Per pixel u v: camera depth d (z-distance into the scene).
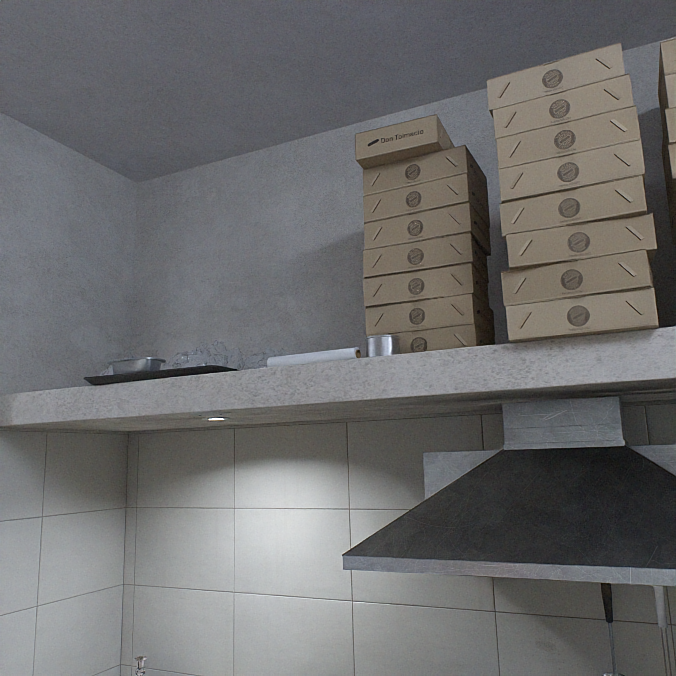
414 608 1.928
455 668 1.849
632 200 1.245
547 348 1.309
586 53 1.344
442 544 1.364
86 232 2.428
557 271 1.293
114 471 2.439
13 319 2.101
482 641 1.829
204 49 1.849
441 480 1.949
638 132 1.263
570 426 1.574
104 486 2.386
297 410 1.708
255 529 2.209
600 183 1.278
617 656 1.678
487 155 2.047
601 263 1.254
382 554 1.386
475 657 1.830
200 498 2.328
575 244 1.283
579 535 1.281
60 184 2.339
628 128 1.273
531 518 1.365
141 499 2.445
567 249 1.287
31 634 2.048
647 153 1.837
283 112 2.197
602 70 1.323
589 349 1.273
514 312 1.318
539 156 1.342
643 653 1.654
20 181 2.184
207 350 2.409
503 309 1.945
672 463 1.689
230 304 2.396
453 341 1.511
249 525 2.221
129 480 2.485
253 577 2.182
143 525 2.421
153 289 2.576
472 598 1.860
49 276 2.250
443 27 1.785
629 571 1.172
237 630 2.176
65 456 2.242
